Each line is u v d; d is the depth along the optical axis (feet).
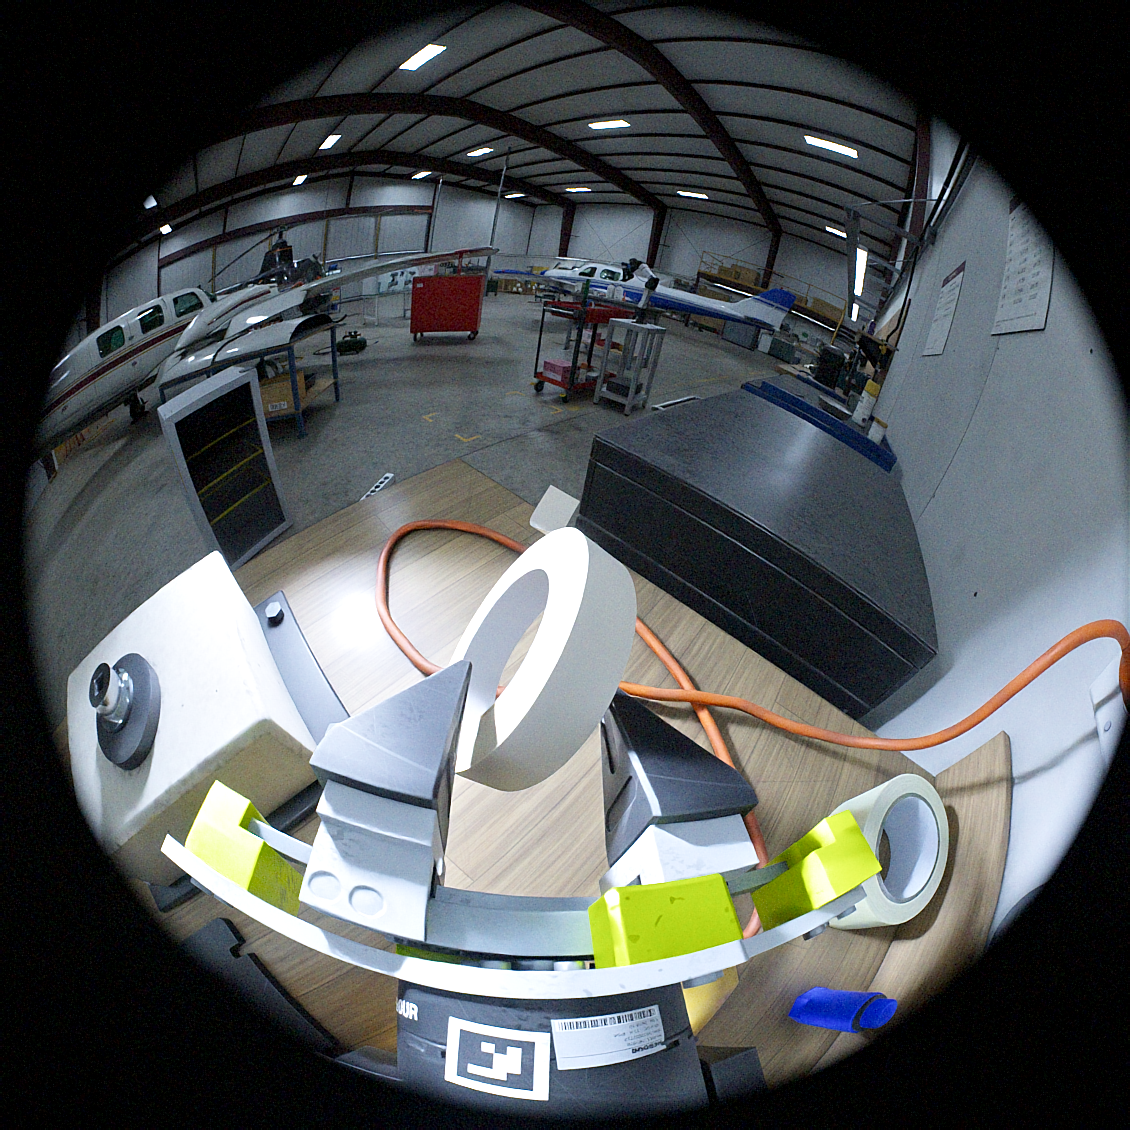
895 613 0.976
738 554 1.307
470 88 9.573
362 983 0.195
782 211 26.495
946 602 1.182
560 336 18.939
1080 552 0.288
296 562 0.859
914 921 0.241
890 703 1.274
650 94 10.482
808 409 3.082
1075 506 0.326
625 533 1.618
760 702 0.803
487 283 38.999
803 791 0.625
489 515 1.151
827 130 7.297
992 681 0.608
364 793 0.164
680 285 46.279
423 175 29.376
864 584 1.060
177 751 0.221
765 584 1.284
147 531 3.765
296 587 0.800
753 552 1.265
